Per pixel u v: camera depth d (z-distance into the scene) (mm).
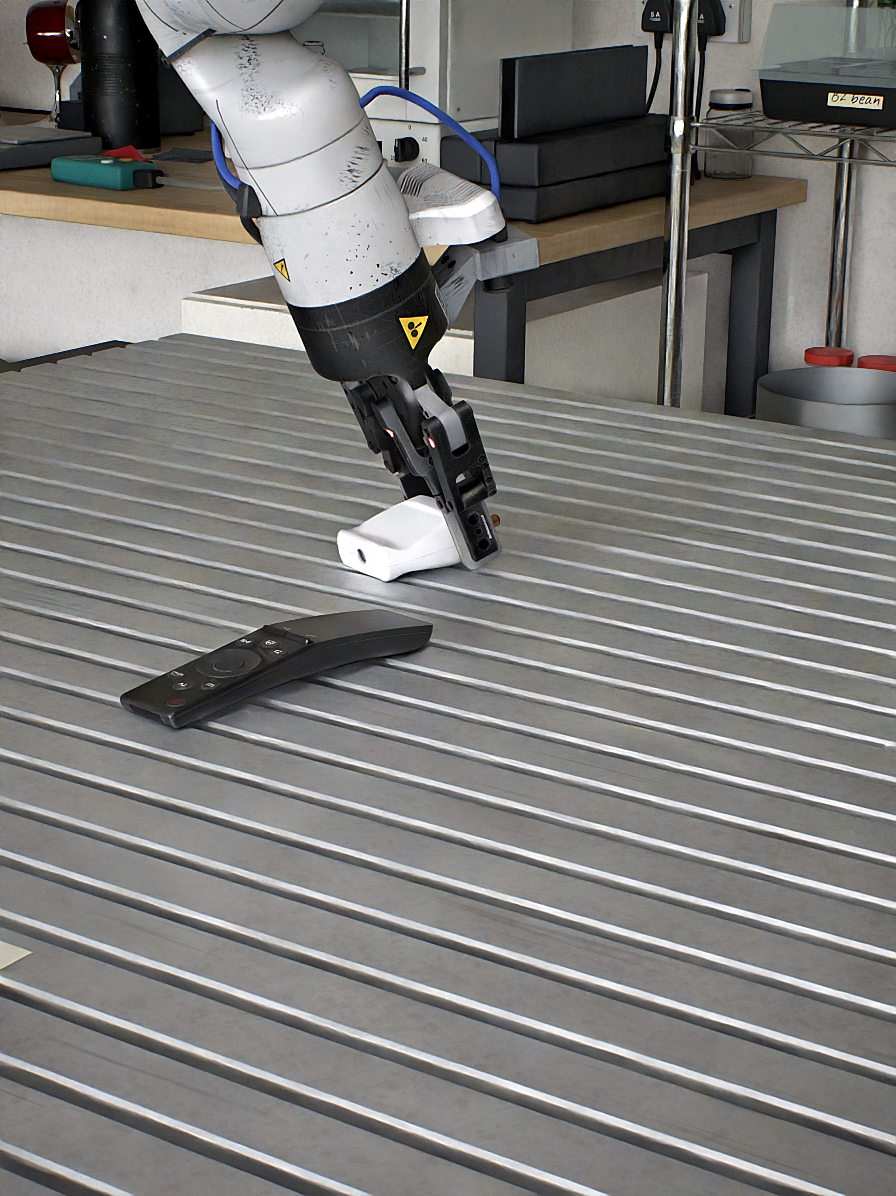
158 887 858
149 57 2972
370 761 983
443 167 2470
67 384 1692
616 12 2973
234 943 814
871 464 1501
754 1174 678
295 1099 721
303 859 884
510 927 830
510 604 1206
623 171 2580
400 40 2672
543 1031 760
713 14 2839
